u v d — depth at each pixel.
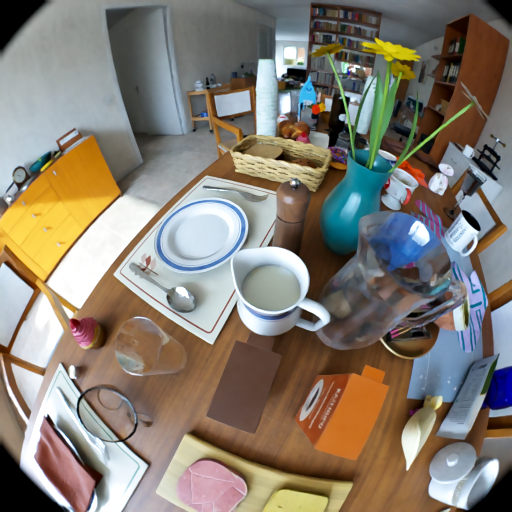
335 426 0.113
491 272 0.815
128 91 2.410
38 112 0.626
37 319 0.833
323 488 0.122
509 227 0.670
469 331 0.249
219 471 0.140
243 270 0.236
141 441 0.162
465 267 0.357
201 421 0.202
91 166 1.258
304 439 0.188
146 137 2.963
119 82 2.254
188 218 0.432
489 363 0.154
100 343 0.246
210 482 0.126
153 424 0.186
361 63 2.422
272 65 0.434
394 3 0.855
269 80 0.470
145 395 0.215
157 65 1.800
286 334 0.293
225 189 0.495
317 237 0.416
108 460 0.114
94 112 1.239
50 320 0.866
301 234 0.304
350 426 0.111
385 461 0.142
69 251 1.300
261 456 0.172
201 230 0.410
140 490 0.094
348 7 1.516
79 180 1.187
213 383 0.242
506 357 0.184
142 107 2.497
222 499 0.107
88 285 1.106
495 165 0.705
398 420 0.185
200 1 1.260
